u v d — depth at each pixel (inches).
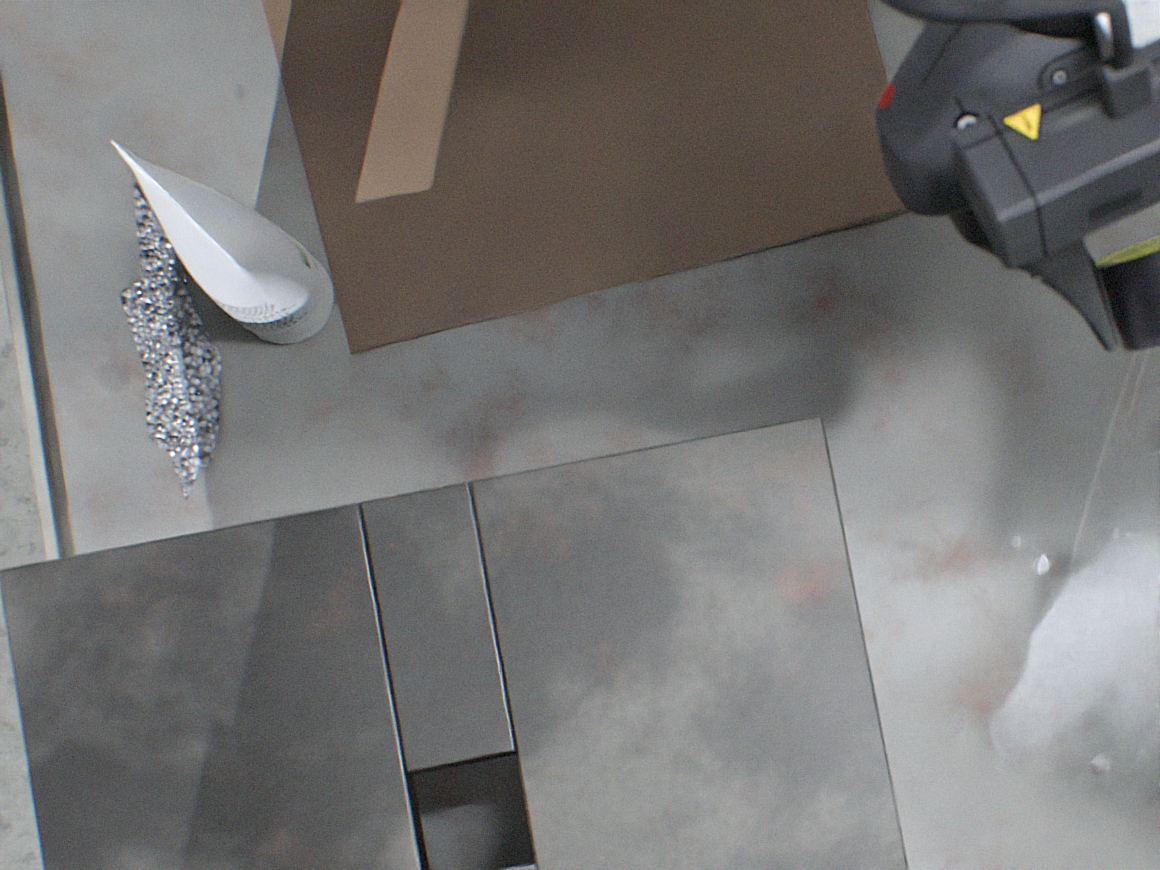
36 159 46.87
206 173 46.85
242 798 40.31
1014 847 45.54
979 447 46.30
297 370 46.46
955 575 46.05
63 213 46.77
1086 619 45.92
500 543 40.73
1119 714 45.78
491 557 40.71
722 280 46.63
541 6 47.13
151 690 40.49
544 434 46.33
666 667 40.52
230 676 40.51
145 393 46.42
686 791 40.31
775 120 46.90
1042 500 46.20
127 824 40.27
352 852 40.22
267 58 47.07
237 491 46.23
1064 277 32.31
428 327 46.49
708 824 40.26
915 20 47.14
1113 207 28.10
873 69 47.00
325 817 40.28
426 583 40.66
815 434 40.91
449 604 40.63
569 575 40.67
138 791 40.32
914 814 45.60
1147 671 45.87
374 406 46.39
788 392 46.41
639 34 47.07
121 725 40.43
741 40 47.06
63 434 46.34
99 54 47.08
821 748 40.38
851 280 46.63
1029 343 46.50
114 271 46.66
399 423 46.36
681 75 46.99
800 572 40.68
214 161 46.87
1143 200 28.24
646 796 40.30
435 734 40.41
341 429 46.35
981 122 27.96
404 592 40.65
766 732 40.41
